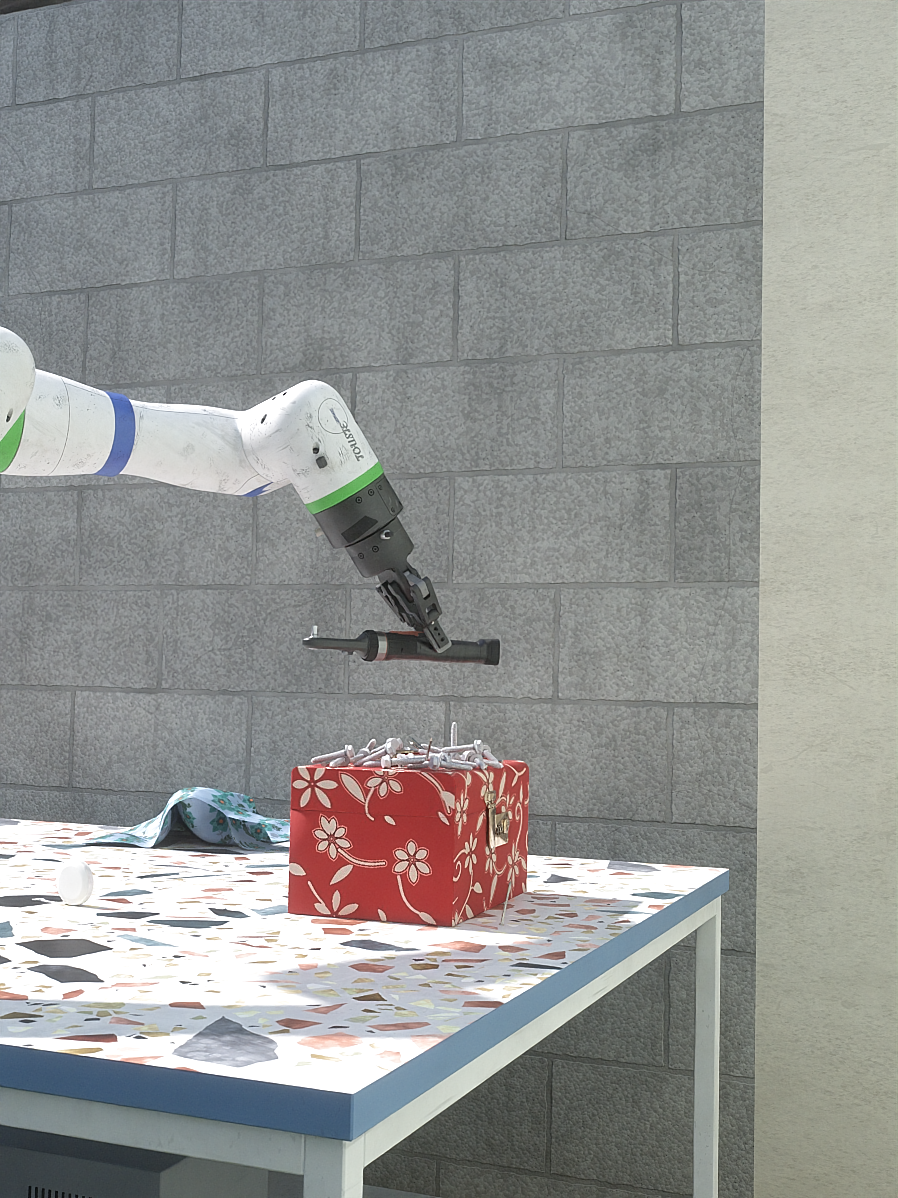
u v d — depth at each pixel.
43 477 2.896
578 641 2.455
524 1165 2.439
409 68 2.637
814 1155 2.263
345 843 1.650
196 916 1.639
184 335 2.789
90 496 2.851
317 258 2.687
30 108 2.961
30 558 2.897
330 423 1.680
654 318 2.436
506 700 2.498
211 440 1.725
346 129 2.679
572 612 2.462
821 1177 2.257
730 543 2.366
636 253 2.454
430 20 2.626
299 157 2.714
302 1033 1.115
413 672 2.567
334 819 1.656
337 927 1.587
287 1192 2.265
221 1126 1.004
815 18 2.361
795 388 2.340
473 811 1.671
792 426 2.339
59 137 2.929
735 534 2.364
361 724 2.600
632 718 2.412
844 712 2.283
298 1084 0.976
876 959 2.244
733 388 2.378
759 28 2.396
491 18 2.581
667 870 2.126
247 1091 0.986
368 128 2.662
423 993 1.264
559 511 2.481
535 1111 2.437
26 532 2.905
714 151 2.413
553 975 1.361
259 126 2.751
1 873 1.951
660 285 2.435
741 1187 2.302
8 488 2.928
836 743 2.285
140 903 1.723
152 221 2.831
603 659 2.436
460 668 2.534
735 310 2.384
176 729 2.746
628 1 2.485
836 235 2.329
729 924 2.332
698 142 2.424
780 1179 2.280
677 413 2.412
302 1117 0.969
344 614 2.625
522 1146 2.443
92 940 1.481
